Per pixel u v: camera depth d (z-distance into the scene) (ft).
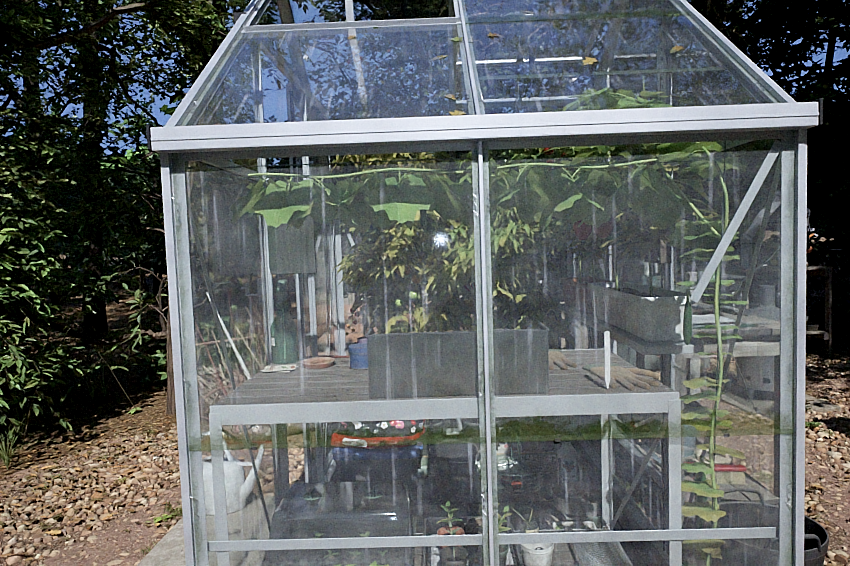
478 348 3.837
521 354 3.974
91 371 12.300
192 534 3.926
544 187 4.173
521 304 8.429
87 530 7.762
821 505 7.787
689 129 3.578
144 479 9.397
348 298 17.080
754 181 3.745
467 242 7.807
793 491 3.856
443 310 8.340
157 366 16.430
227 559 4.028
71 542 7.470
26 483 9.334
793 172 3.729
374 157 7.710
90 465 10.206
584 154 5.180
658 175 4.031
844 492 8.140
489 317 3.822
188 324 3.859
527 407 3.930
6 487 9.387
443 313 8.174
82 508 8.563
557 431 10.022
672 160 4.318
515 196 4.332
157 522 7.923
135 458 10.459
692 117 3.567
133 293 13.192
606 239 5.476
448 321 8.171
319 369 5.030
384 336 3.981
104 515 8.208
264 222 5.828
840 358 16.361
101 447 11.173
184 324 3.859
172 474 9.603
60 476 9.653
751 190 3.749
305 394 4.191
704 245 4.280
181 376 3.839
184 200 3.806
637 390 3.986
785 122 3.566
